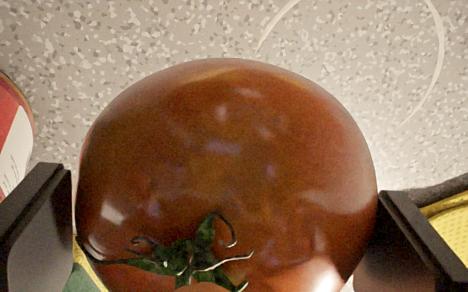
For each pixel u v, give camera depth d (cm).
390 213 10.8
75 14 20.9
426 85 26.7
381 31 24.1
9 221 8.5
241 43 23.2
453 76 26.6
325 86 25.5
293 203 9.3
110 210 10.4
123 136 10.1
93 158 10.5
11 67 21.8
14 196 9.4
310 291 10.3
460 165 31.0
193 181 9.5
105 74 22.8
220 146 9.4
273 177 9.2
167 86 10.3
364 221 10.2
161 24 21.9
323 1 22.6
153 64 23.0
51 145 24.6
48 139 24.4
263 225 9.5
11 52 21.4
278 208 9.3
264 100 9.8
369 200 10.4
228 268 10.4
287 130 9.5
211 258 10.2
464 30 25.0
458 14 24.4
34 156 24.8
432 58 25.7
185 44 22.7
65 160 25.3
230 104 9.6
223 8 22.0
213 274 10.4
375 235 11.5
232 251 10.1
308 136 9.5
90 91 23.2
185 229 10.3
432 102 27.5
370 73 25.5
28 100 22.9
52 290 10.6
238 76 10.2
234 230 9.7
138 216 10.2
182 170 9.5
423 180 31.2
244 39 23.1
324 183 9.5
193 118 9.6
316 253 9.7
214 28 22.5
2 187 17.7
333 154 9.7
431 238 9.6
